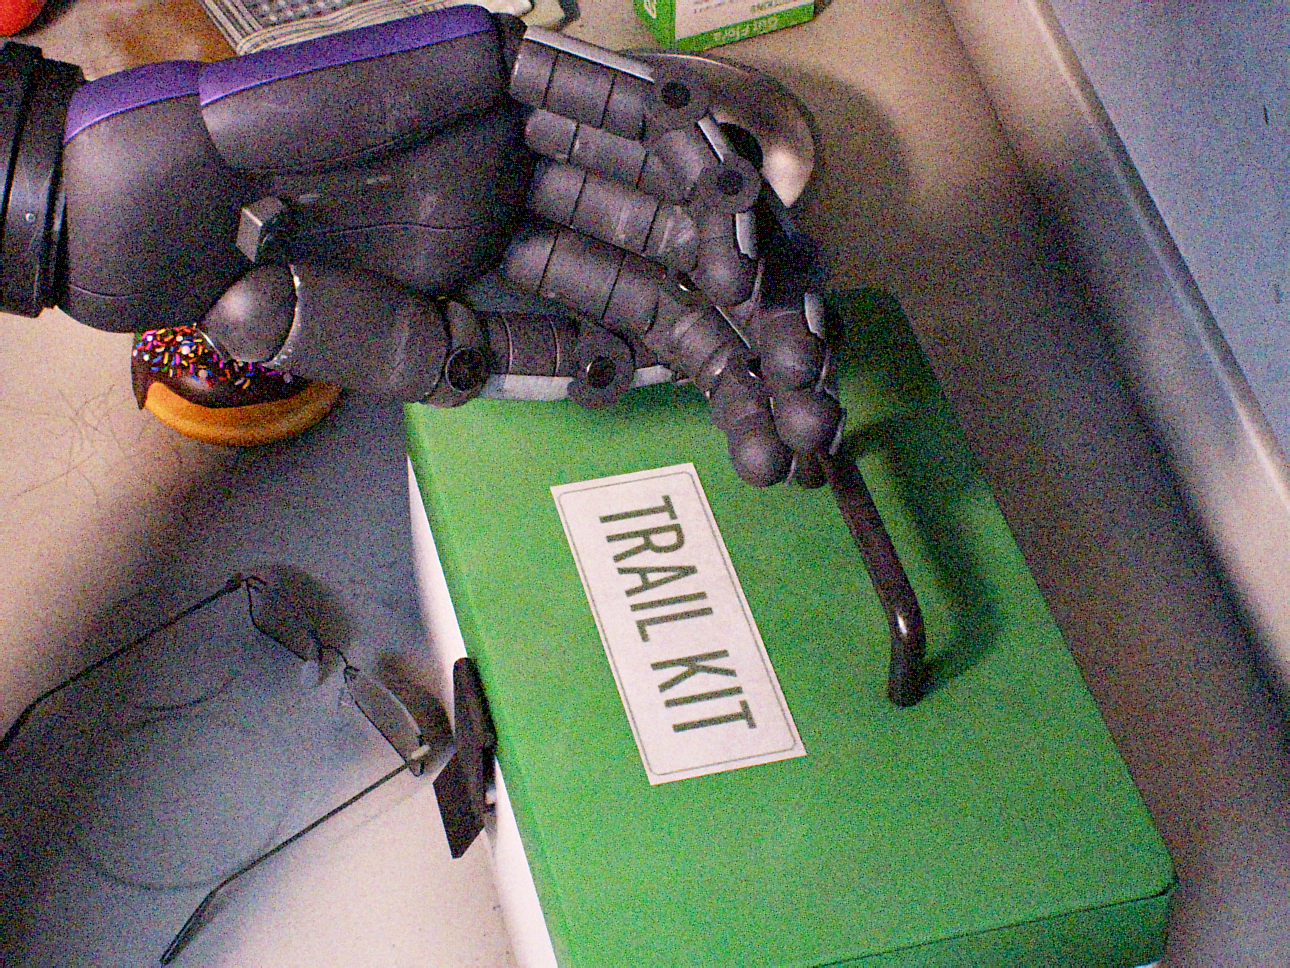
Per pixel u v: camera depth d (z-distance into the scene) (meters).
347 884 1.235
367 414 1.445
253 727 1.297
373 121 1.023
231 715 1.302
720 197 1.027
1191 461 1.384
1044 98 1.536
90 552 1.374
